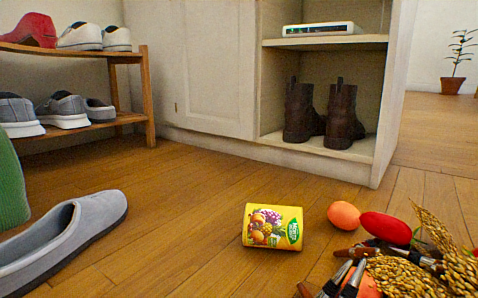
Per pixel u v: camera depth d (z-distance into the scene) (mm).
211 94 946
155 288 383
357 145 808
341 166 761
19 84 908
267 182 751
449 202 642
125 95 1239
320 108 1054
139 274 409
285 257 454
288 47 861
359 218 462
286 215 452
